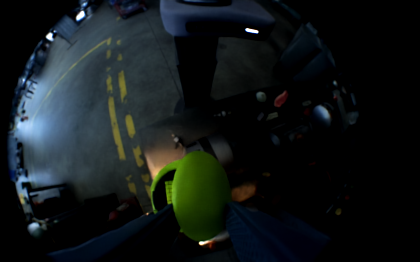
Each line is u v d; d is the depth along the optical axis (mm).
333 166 287
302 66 827
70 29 1371
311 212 210
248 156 459
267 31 149
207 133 479
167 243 56
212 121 480
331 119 268
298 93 447
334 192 175
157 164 488
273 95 462
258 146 458
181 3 134
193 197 83
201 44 416
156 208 130
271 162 441
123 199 1284
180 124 490
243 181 455
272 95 462
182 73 634
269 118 458
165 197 137
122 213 1001
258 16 120
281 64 1052
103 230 854
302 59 704
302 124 323
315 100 430
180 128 489
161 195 135
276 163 445
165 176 142
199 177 92
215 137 343
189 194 83
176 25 170
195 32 185
